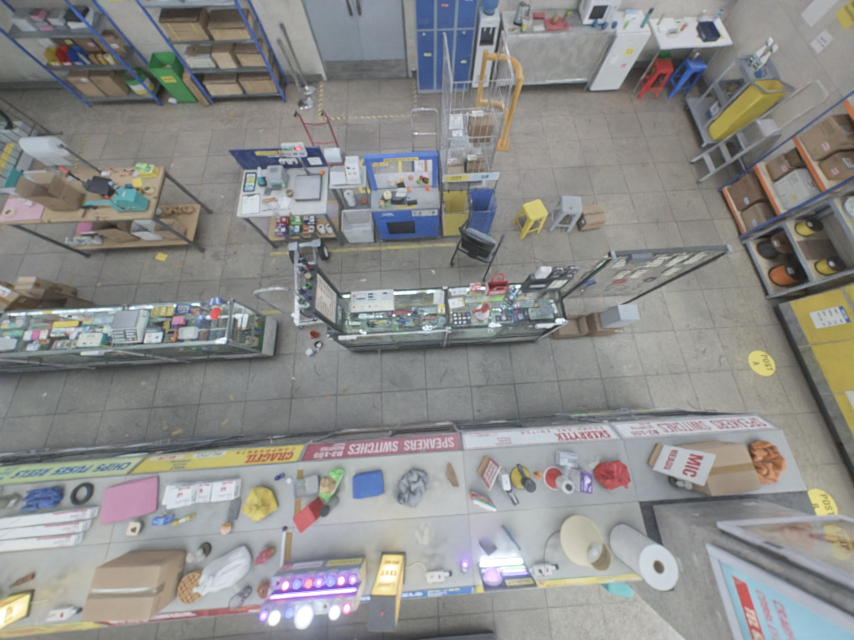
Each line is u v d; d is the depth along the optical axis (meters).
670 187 4.620
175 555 1.885
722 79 4.895
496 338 3.516
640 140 4.913
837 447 3.477
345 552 1.963
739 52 4.628
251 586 1.905
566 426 2.335
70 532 1.955
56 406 3.565
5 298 3.212
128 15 4.325
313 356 3.767
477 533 2.000
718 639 1.638
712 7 4.671
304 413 3.553
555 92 5.247
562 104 5.158
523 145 4.869
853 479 3.369
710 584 1.662
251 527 2.004
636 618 2.974
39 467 2.208
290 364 3.734
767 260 4.119
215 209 4.445
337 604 1.646
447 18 4.216
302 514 1.861
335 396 3.616
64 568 1.932
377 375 3.697
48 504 2.006
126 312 2.836
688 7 4.647
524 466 2.128
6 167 4.648
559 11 4.519
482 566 1.902
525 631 2.936
